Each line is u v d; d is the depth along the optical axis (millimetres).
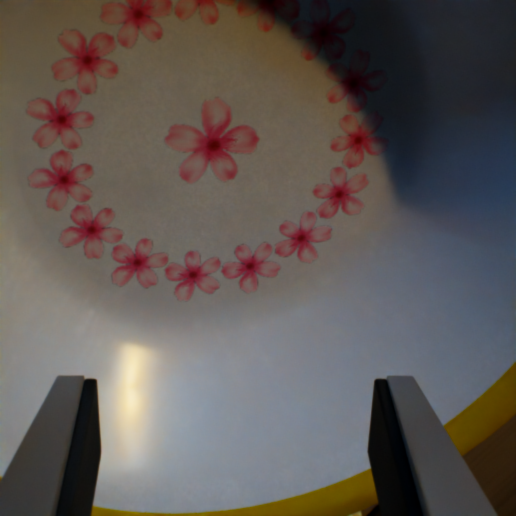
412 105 264
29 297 263
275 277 286
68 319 271
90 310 275
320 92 257
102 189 258
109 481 268
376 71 257
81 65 239
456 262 275
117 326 280
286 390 287
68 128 247
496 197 264
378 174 274
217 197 267
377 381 152
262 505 278
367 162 271
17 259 260
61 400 144
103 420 271
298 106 257
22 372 260
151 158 256
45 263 266
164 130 253
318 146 265
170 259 274
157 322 284
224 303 287
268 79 251
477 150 262
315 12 244
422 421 141
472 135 261
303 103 257
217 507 276
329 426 283
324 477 280
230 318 289
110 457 269
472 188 267
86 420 141
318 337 289
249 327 291
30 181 252
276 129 260
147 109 249
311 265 286
